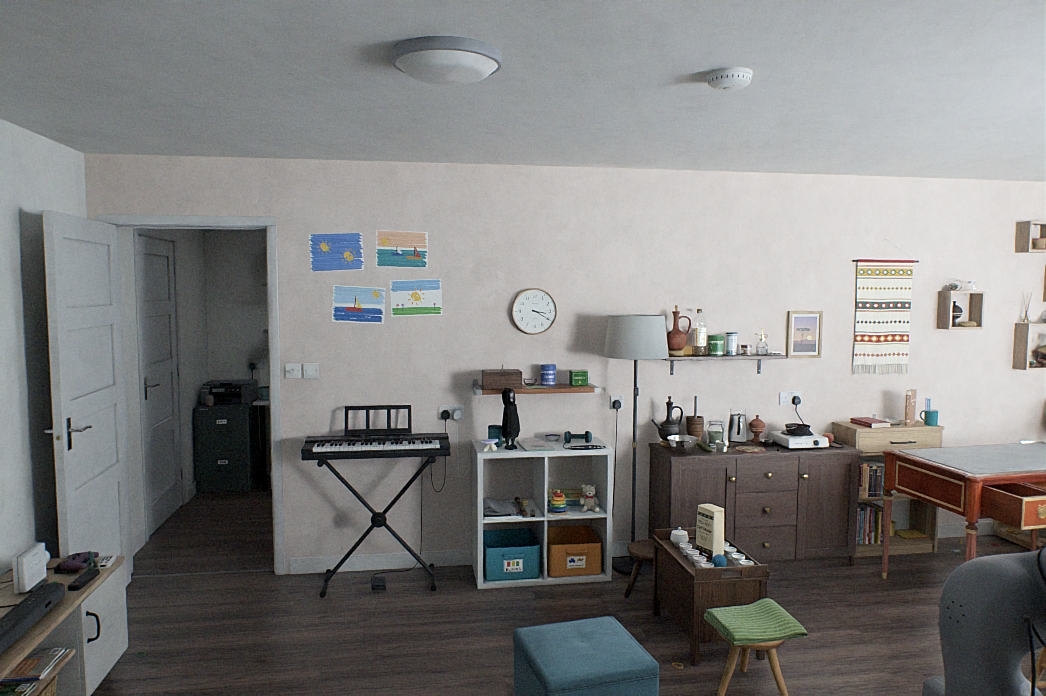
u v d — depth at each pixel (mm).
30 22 2035
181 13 1973
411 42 2175
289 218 4241
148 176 4105
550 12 1965
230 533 5118
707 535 3559
